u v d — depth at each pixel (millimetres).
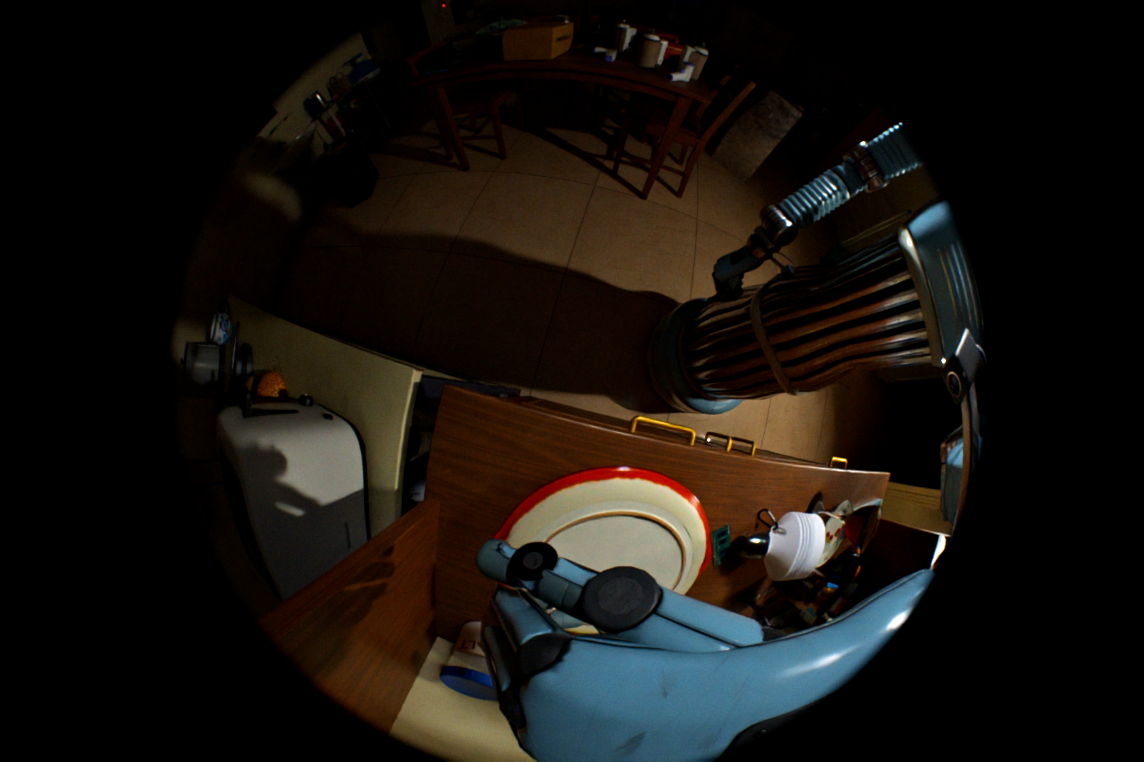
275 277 904
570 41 384
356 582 84
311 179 806
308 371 245
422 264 1091
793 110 468
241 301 229
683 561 228
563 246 1134
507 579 73
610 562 227
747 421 1120
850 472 277
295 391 240
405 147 1156
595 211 1161
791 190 1326
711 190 1231
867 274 193
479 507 245
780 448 1122
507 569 74
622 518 232
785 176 1344
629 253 1150
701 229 1192
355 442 223
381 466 245
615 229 1158
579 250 1137
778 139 749
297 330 247
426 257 1095
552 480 252
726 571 252
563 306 1111
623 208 1172
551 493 240
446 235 1110
